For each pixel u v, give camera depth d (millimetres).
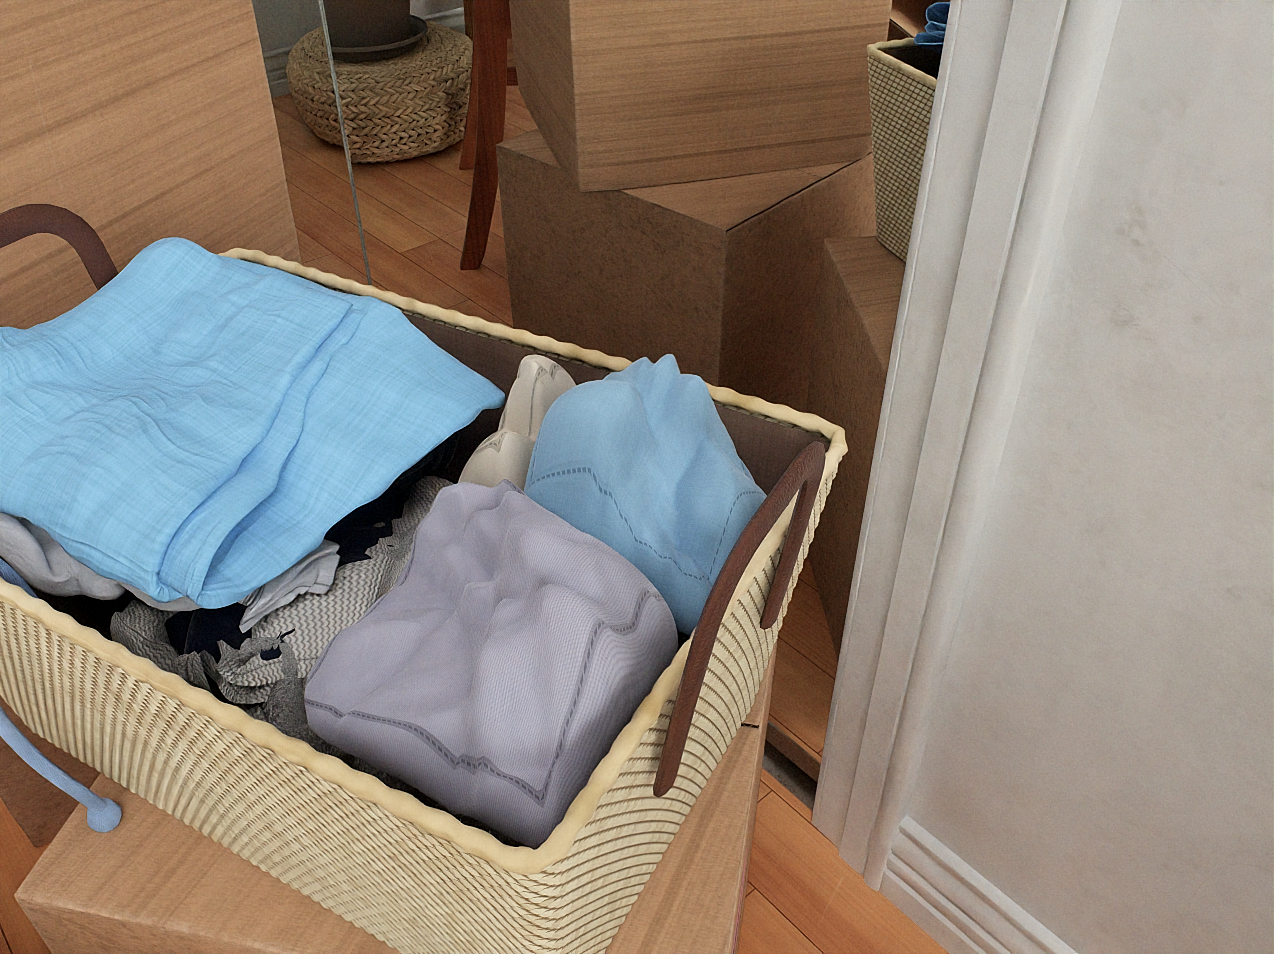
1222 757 601
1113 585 608
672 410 480
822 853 935
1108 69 490
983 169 544
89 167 737
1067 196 528
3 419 494
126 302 560
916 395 650
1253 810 600
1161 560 577
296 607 504
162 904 519
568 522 480
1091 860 716
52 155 709
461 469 643
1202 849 639
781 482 372
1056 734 692
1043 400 592
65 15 692
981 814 784
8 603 424
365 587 518
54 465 477
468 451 633
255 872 533
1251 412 506
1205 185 479
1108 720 653
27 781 892
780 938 875
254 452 493
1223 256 486
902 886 877
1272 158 454
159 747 463
